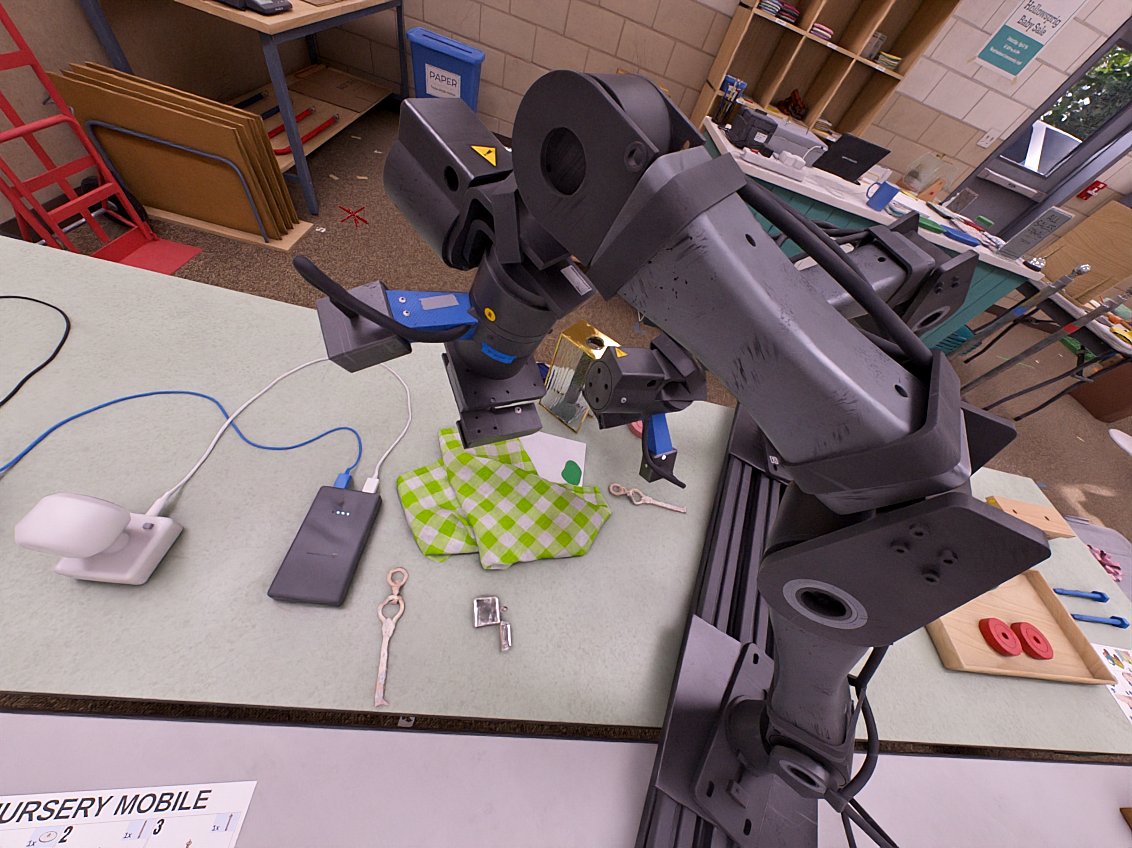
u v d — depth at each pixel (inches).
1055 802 20.85
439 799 14.57
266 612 16.47
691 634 19.05
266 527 18.37
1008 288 75.93
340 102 97.09
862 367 5.94
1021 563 5.04
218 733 14.03
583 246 6.74
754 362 5.99
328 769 14.24
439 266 81.34
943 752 49.58
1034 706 24.05
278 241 71.26
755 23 101.39
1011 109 113.46
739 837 14.59
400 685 16.25
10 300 21.56
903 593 6.38
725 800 15.15
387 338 8.34
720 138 66.36
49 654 14.05
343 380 24.41
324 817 13.54
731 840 15.12
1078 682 25.77
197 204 66.43
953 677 23.70
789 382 5.85
